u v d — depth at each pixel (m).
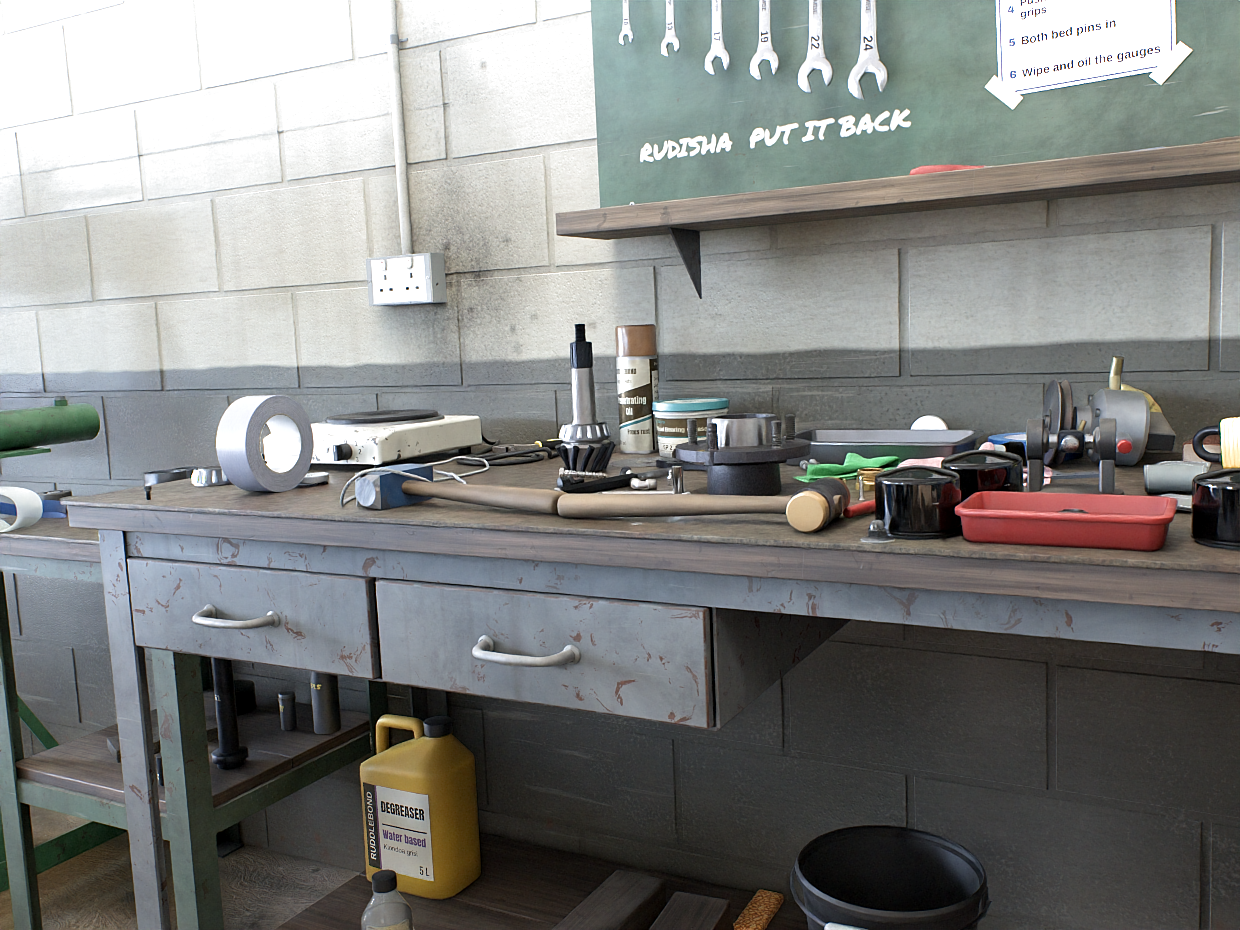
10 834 2.049
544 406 1.960
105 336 2.492
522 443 1.993
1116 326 1.505
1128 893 1.593
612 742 1.982
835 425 1.710
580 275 1.891
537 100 1.886
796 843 1.834
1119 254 1.492
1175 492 1.179
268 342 2.257
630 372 1.738
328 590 1.340
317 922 1.830
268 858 2.415
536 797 2.079
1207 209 1.436
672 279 1.809
